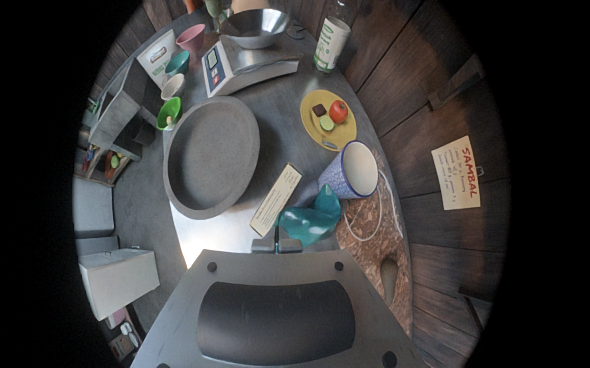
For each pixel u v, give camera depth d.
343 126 0.312
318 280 0.057
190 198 0.201
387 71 0.211
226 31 0.177
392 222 0.320
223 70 0.221
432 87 0.123
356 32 0.215
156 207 0.832
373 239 0.300
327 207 0.219
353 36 0.232
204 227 0.233
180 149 0.203
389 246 0.310
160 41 0.328
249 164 0.202
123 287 0.313
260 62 0.222
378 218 0.310
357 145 0.176
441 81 0.097
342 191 0.183
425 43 0.084
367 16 0.155
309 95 0.291
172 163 0.186
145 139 0.749
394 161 0.317
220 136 0.233
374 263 0.294
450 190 0.154
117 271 0.297
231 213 0.248
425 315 0.247
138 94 0.402
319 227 0.177
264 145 0.275
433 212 0.218
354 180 0.230
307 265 0.067
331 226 0.185
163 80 0.584
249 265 0.063
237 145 0.236
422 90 0.150
